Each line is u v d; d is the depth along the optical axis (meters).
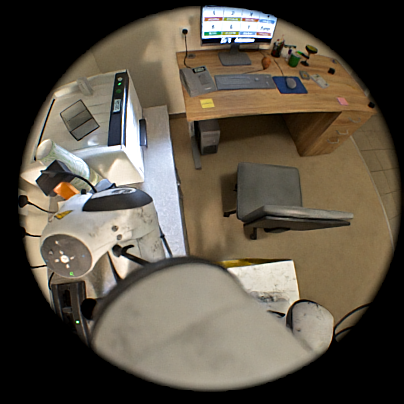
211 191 1.625
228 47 1.241
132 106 0.609
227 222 1.534
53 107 0.544
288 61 1.198
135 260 0.237
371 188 1.724
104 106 0.549
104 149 0.458
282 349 0.055
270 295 0.625
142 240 0.263
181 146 1.776
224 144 1.807
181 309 0.068
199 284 0.084
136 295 0.079
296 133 1.756
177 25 1.013
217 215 1.551
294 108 1.046
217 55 1.203
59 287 0.474
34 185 0.544
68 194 0.323
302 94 1.100
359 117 1.217
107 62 1.145
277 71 1.172
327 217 0.668
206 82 1.031
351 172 1.776
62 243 0.181
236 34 1.002
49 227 0.189
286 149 1.824
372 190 1.717
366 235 1.542
